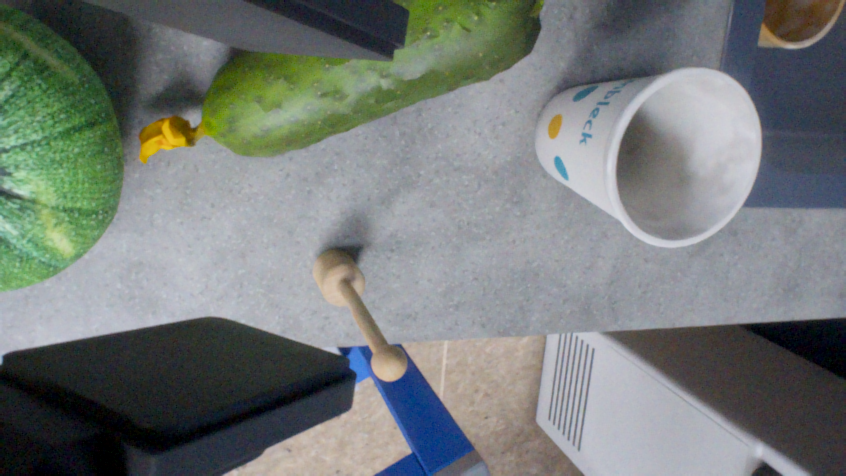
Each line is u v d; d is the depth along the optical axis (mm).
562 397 1398
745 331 1323
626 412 1191
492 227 352
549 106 337
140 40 280
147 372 85
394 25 93
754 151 284
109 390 78
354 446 1406
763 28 456
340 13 82
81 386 78
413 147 328
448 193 339
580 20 338
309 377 93
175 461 71
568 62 342
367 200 327
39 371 81
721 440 977
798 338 1301
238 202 309
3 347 293
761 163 392
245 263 316
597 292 382
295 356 100
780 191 402
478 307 361
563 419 1395
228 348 100
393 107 272
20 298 290
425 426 469
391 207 332
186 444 72
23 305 291
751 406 1011
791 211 411
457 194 341
